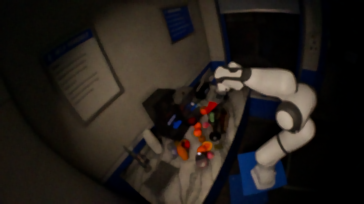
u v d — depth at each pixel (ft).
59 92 1.357
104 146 2.173
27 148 0.575
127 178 2.581
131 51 2.421
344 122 2.746
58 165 1.076
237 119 3.206
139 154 2.900
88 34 1.593
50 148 1.190
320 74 2.960
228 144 2.725
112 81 2.184
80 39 1.500
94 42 1.727
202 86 4.289
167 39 3.207
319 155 3.309
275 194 3.203
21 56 0.671
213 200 3.188
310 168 3.175
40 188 0.403
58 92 1.342
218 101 2.796
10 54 0.457
